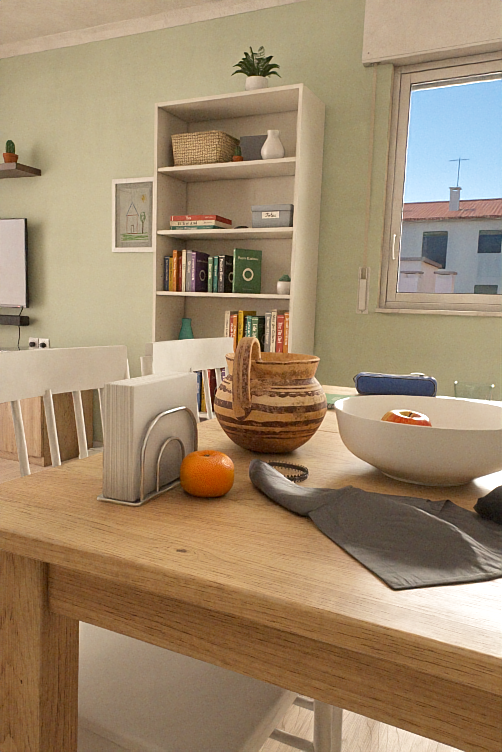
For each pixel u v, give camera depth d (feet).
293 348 9.452
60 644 2.169
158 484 2.209
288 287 9.727
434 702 1.525
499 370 9.075
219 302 10.906
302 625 1.445
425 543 1.764
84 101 11.952
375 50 9.273
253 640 1.741
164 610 1.872
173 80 11.041
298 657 1.682
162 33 11.049
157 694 2.618
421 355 9.553
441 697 1.516
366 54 9.337
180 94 11.005
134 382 2.129
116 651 2.922
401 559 1.713
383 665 1.575
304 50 9.929
